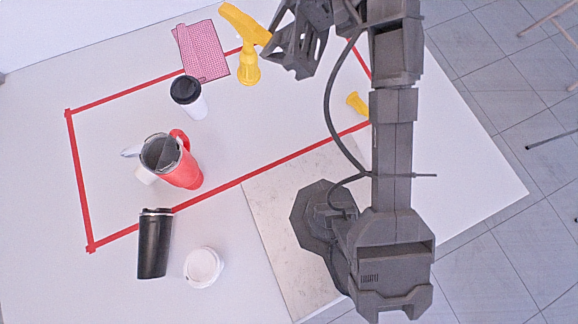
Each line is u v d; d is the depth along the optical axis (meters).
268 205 0.741
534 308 1.358
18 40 0.806
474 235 1.469
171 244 0.716
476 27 1.951
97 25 0.875
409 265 0.293
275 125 0.837
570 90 1.777
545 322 1.337
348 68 0.914
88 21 0.852
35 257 0.697
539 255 1.443
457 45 1.893
